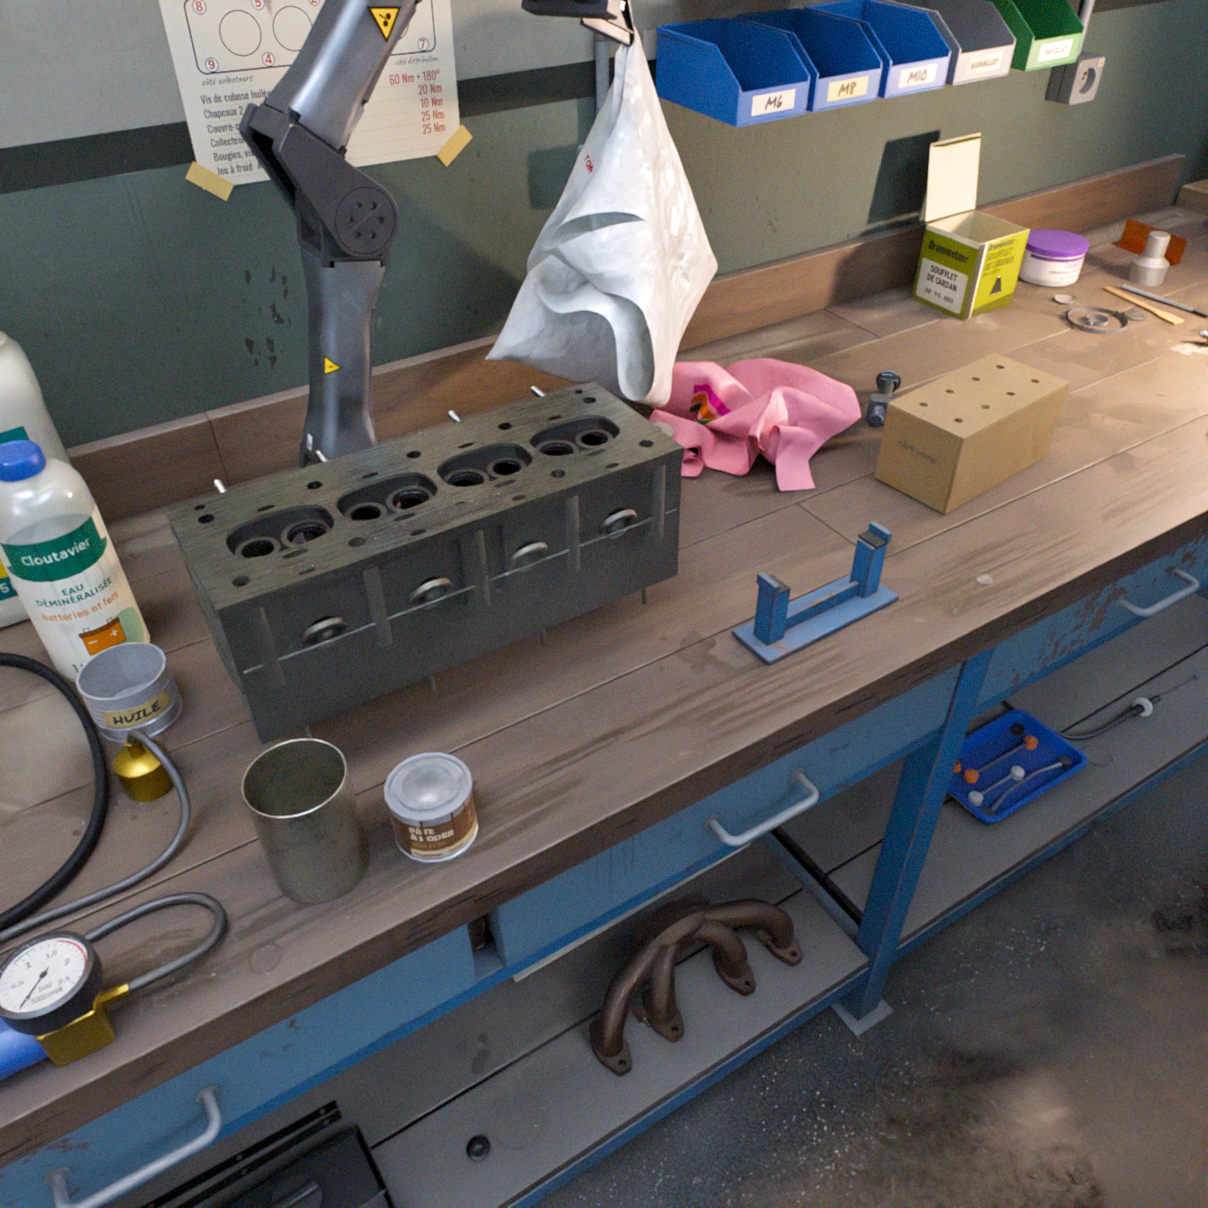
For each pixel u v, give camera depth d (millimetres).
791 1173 1420
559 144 1222
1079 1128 1462
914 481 1153
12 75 902
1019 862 1618
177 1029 679
